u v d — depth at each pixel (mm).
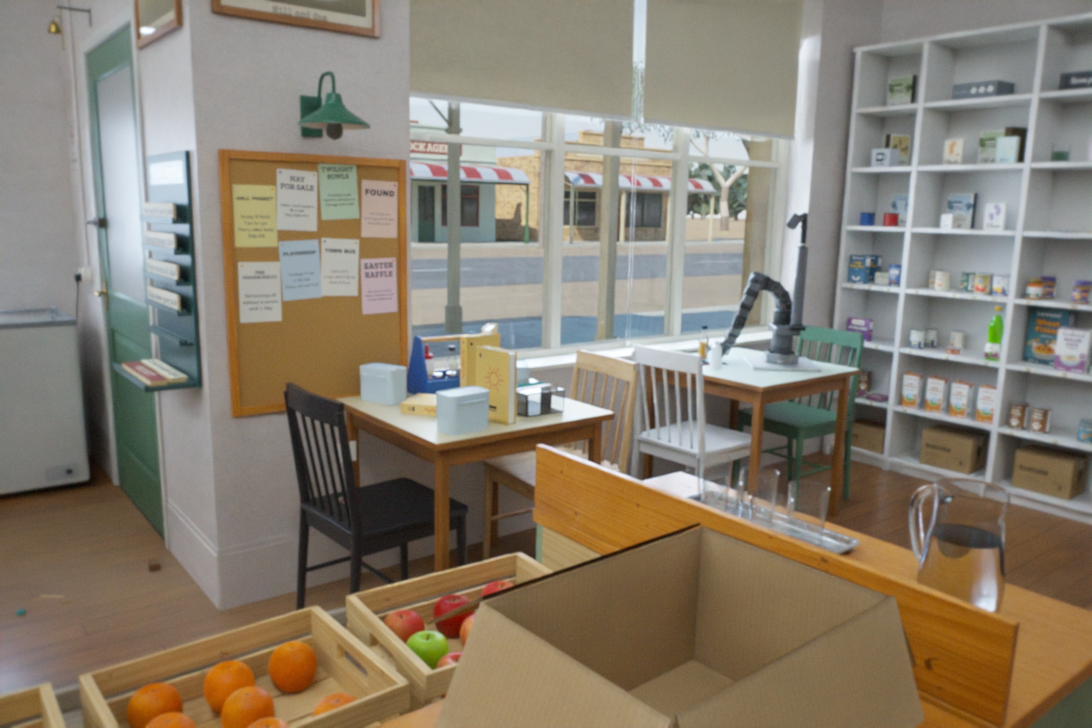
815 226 4909
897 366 4798
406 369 3346
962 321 4781
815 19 4678
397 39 3122
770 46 4571
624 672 1043
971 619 1010
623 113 3995
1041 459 4275
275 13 2816
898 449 4959
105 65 3680
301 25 2878
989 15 4512
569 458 1599
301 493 2870
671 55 4127
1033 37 4306
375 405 3064
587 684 743
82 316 4724
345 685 1314
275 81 2873
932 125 4619
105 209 4025
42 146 4509
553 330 4021
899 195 4939
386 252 3223
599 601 992
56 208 4596
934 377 4685
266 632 1344
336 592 3215
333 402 2526
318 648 1382
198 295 2888
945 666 1042
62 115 4543
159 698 1172
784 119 4739
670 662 1100
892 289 4776
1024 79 4395
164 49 2926
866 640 849
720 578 1081
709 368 3941
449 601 1493
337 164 3044
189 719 1130
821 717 783
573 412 3021
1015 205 4494
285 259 2982
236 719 1154
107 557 3483
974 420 4534
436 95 3363
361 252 3159
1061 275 4350
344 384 3203
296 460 2838
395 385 3068
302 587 2922
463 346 3101
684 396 4436
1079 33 4172
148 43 3035
